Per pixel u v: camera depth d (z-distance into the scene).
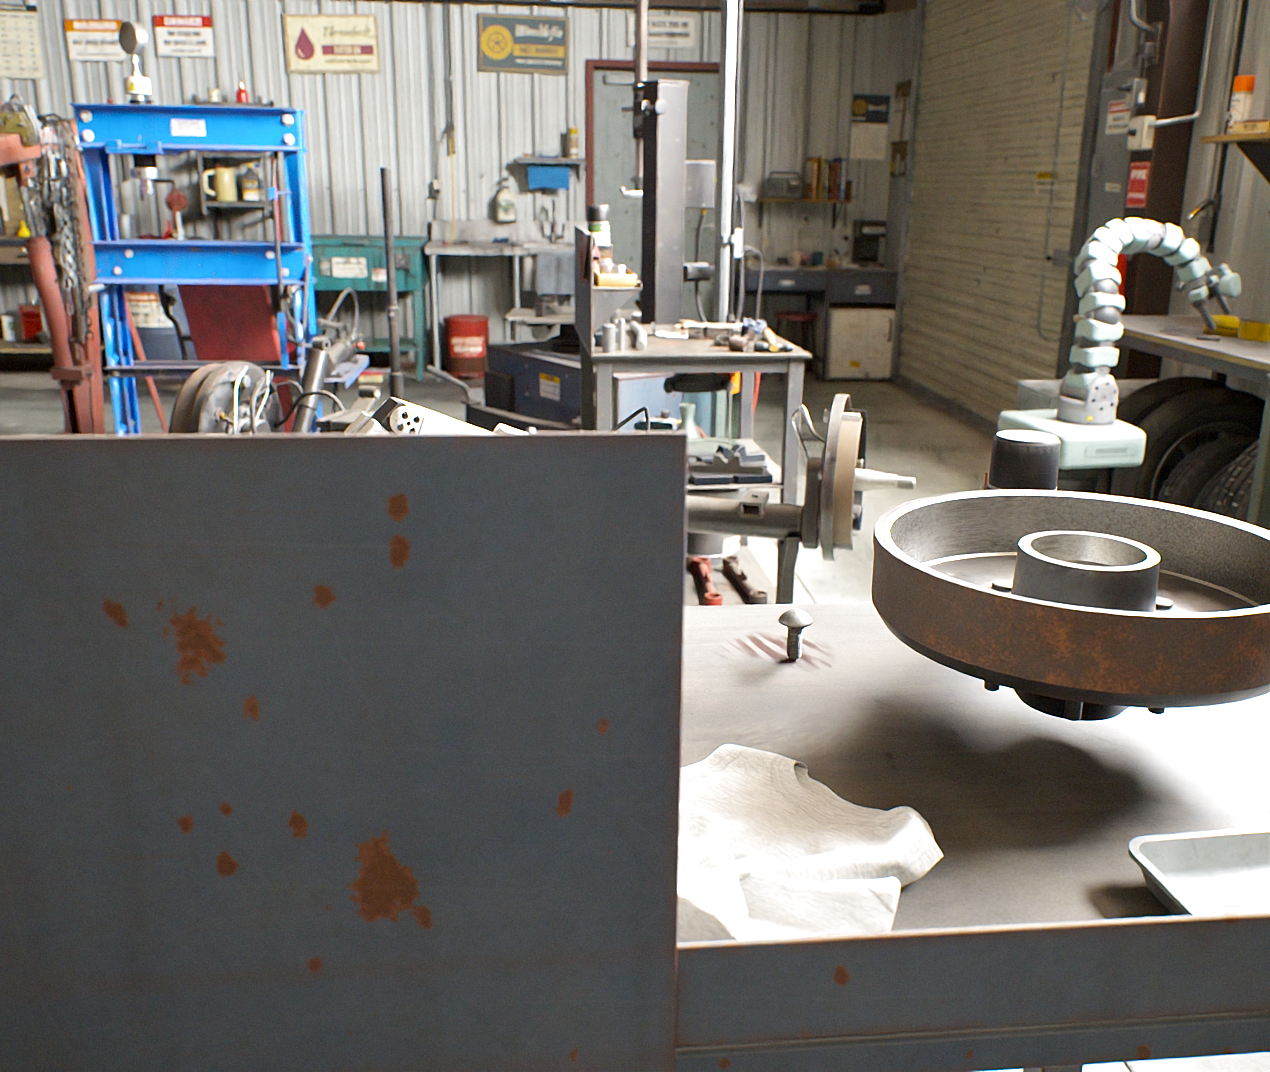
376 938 0.557
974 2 6.567
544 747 0.538
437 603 0.513
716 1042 0.599
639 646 0.529
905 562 0.854
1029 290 5.900
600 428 3.084
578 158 7.858
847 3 7.949
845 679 1.050
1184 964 0.617
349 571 0.505
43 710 0.508
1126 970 0.614
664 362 3.063
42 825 0.523
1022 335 5.997
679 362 3.068
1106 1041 0.664
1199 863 0.749
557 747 0.539
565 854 0.555
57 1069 0.558
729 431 3.548
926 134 7.420
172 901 0.540
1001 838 0.796
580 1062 0.589
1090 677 0.774
